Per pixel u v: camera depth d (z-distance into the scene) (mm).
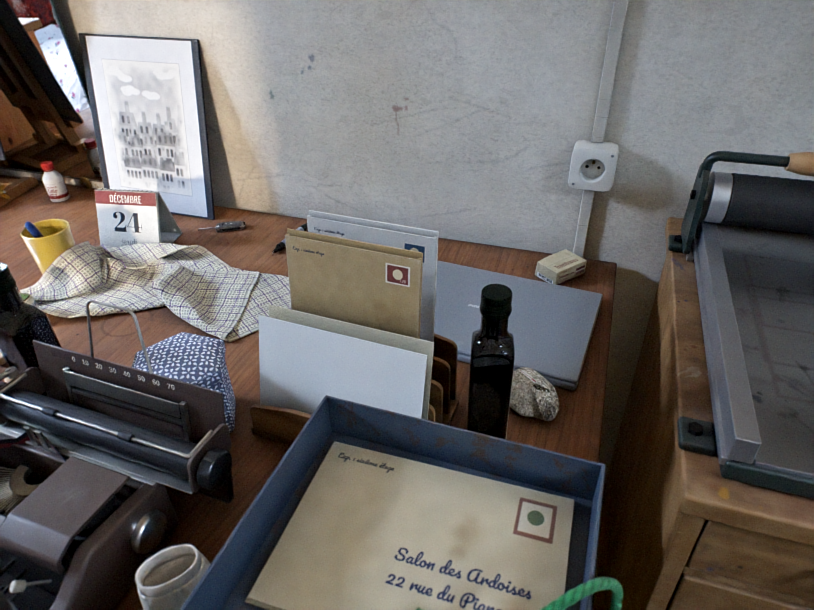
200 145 1169
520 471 522
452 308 906
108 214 1103
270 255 1100
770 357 630
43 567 515
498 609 428
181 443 568
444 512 497
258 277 1017
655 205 987
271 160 1190
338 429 580
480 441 518
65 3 1143
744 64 835
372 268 625
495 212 1091
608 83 896
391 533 481
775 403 573
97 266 1013
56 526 513
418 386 624
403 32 964
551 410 717
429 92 1006
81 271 990
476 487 517
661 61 866
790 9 783
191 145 1176
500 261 1066
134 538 547
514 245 1116
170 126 1175
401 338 636
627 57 878
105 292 1001
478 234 1128
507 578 447
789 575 560
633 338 1144
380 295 637
